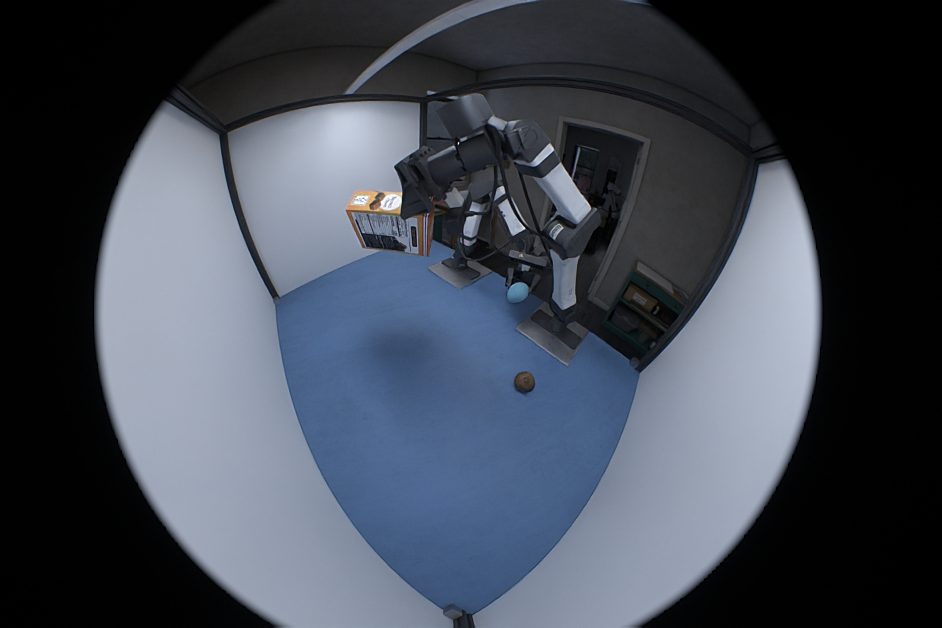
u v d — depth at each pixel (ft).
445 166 0.863
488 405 1.609
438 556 0.690
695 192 2.548
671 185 3.152
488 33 2.033
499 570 0.591
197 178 0.417
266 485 0.433
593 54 1.666
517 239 2.179
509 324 2.313
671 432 0.673
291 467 0.743
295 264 2.464
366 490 1.013
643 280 4.642
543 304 2.564
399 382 1.724
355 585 0.254
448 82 4.938
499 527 0.869
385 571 0.500
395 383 1.713
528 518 0.903
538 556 0.645
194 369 0.365
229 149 0.812
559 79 0.920
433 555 0.694
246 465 0.402
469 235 2.542
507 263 9.302
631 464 0.843
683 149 2.113
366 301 2.490
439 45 2.847
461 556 0.697
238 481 0.289
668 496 0.334
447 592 0.444
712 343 0.661
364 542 0.676
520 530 0.836
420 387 1.705
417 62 3.641
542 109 4.793
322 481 0.947
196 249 0.538
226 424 0.435
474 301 2.579
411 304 2.485
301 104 1.103
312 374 1.665
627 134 3.309
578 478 1.086
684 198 2.984
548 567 0.501
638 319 5.782
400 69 3.606
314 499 0.691
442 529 0.859
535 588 0.356
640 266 4.893
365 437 1.324
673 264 4.251
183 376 0.274
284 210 1.921
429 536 0.810
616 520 0.510
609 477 0.957
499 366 1.900
